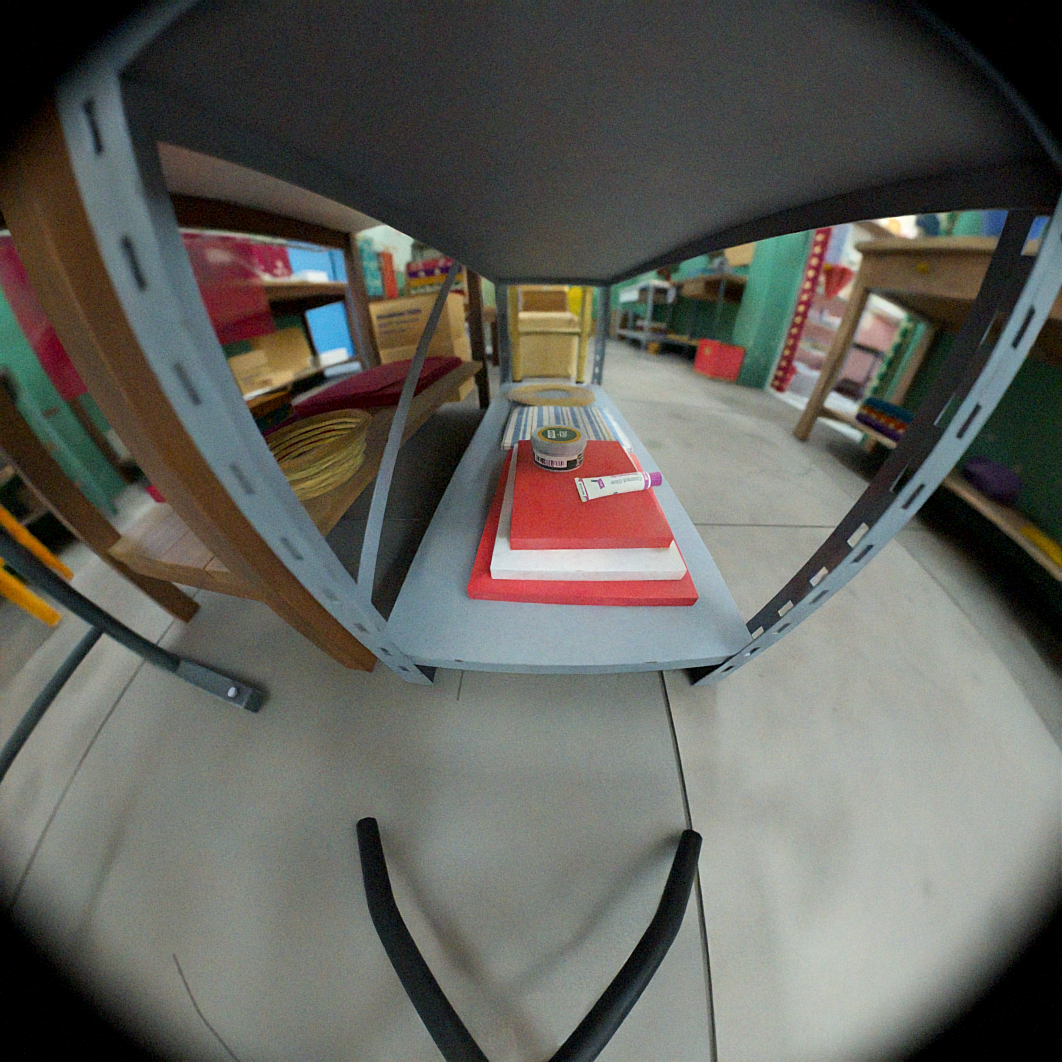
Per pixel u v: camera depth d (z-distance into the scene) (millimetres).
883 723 205
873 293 533
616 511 324
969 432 59
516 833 193
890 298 497
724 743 241
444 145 109
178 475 104
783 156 76
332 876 142
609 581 290
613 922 128
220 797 166
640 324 3197
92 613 143
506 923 131
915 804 121
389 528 532
